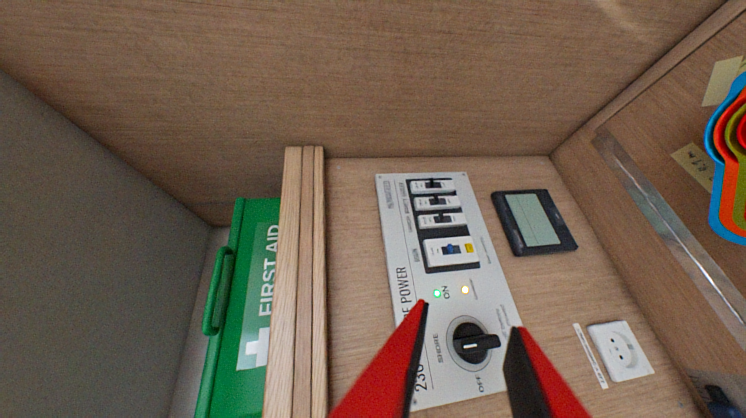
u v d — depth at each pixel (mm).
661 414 264
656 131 297
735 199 213
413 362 61
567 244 339
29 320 222
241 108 278
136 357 331
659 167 296
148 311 355
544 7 224
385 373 55
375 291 286
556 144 427
